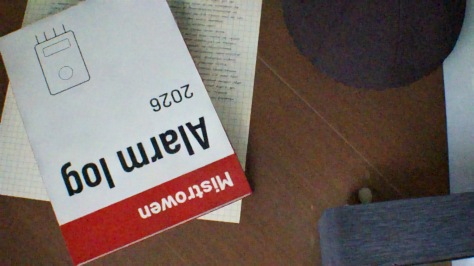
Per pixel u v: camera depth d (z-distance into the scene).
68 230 0.523
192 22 0.590
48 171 0.537
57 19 0.577
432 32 0.520
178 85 0.559
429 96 0.571
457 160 0.553
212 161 0.540
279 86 0.573
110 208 0.528
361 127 0.563
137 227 0.524
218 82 0.573
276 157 0.555
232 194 0.532
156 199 0.531
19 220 0.538
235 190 0.533
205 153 0.542
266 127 0.562
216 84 0.573
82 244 0.520
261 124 0.563
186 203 0.530
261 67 0.578
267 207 0.543
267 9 0.594
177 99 0.555
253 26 0.589
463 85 0.573
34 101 0.555
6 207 0.541
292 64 0.579
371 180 0.549
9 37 0.572
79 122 0.549
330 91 0.572
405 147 0.558
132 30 0.574
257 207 0.543
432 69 0.559
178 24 0.589
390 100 0.570
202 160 0.540
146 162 0.540
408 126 0.563
